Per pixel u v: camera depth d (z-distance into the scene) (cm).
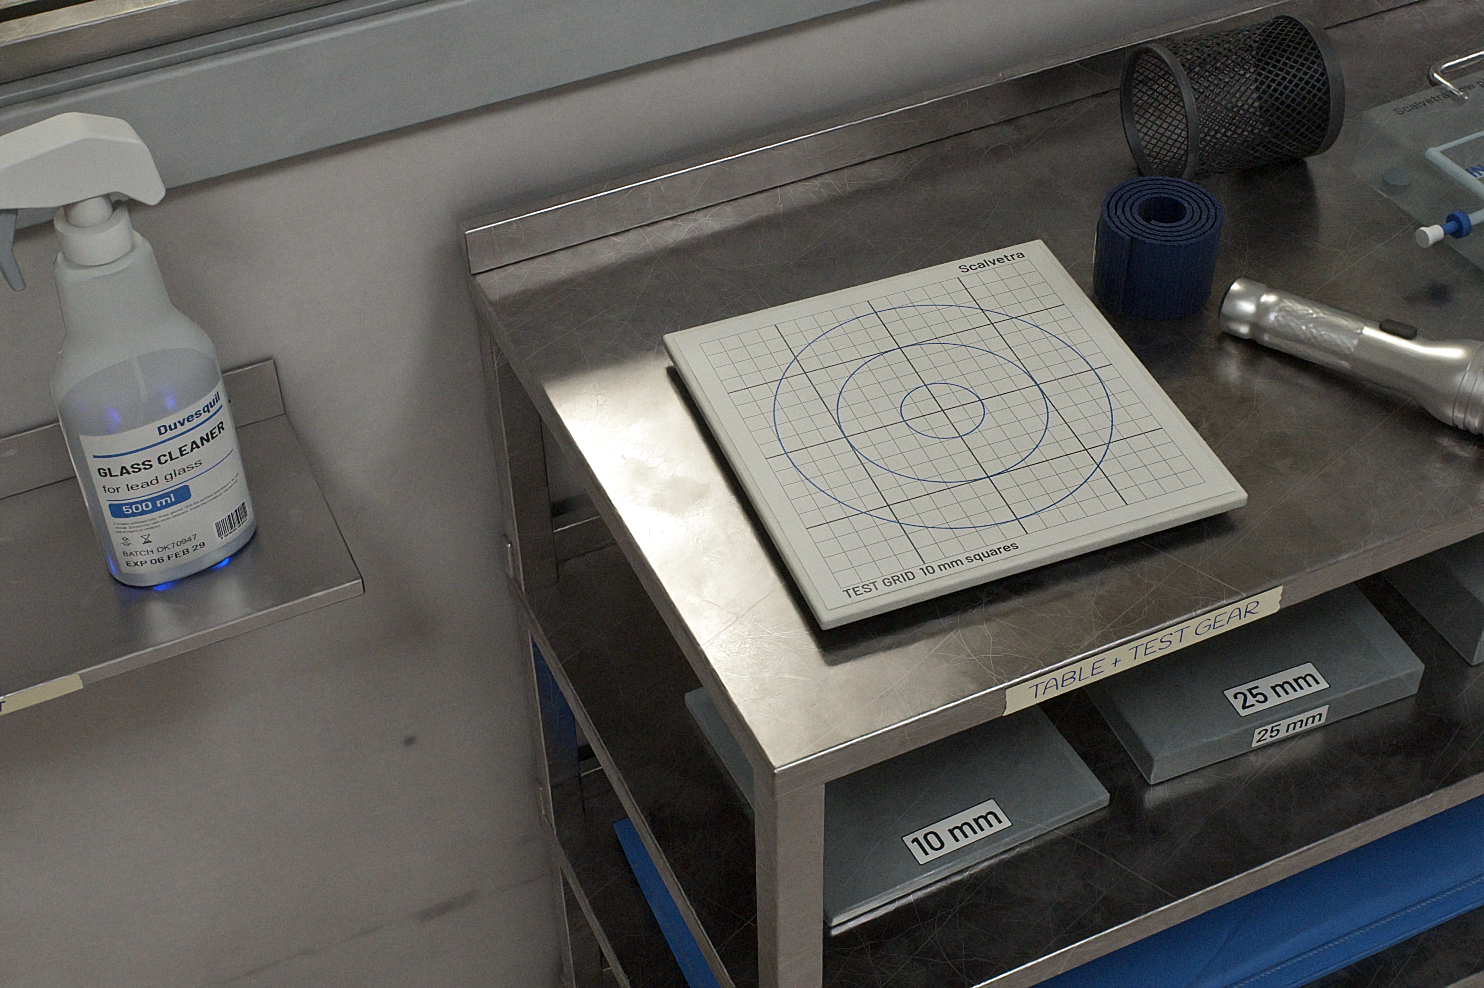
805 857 97.9
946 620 98.6
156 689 132.0
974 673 96.2
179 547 111.1
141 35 105.1
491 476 132.7
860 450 104.7
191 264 113.7
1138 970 139.8
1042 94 127.7
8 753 130.1
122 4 104.6
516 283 117.5
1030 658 96.8
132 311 102.3
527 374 112.3
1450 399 104.9
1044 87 127.4
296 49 106.9
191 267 113.8
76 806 135.4
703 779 122.7
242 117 108.0
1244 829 119.3
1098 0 129.2
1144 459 103.8
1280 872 118.6
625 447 107.6
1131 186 114.3
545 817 151.1
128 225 100.2
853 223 120.8
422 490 131.0
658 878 144.4
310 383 122.1
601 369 112.1
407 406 126.2
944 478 103.1
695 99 121.0
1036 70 126.4
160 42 105.7
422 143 115.1
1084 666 97.2
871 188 123.2
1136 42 128.4
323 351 121.0
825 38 122.2
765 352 110.2
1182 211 113.3
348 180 114.5
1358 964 140.9
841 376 108.7
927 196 122.5
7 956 141.4
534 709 142.2
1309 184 122.6
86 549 114.6
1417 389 106.4
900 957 113.7
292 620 133.2
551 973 169.5
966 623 98.4
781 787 93.2
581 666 129.2
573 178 120.9
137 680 130.8
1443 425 107.5
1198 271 112.3
